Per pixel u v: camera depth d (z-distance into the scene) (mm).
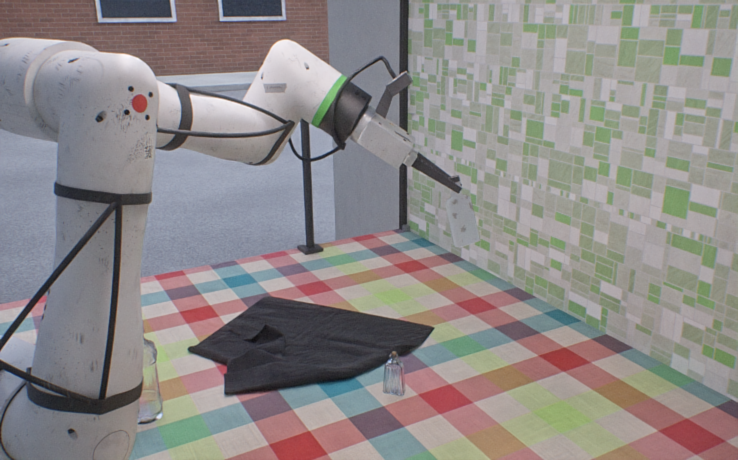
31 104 813
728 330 1270
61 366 795
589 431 1195
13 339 973
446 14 1855
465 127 1861
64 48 833
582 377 1361
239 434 1194
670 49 1280
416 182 2128
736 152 1200
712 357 1309
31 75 807
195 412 1258
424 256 1993
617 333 1506
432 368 1394
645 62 1331
